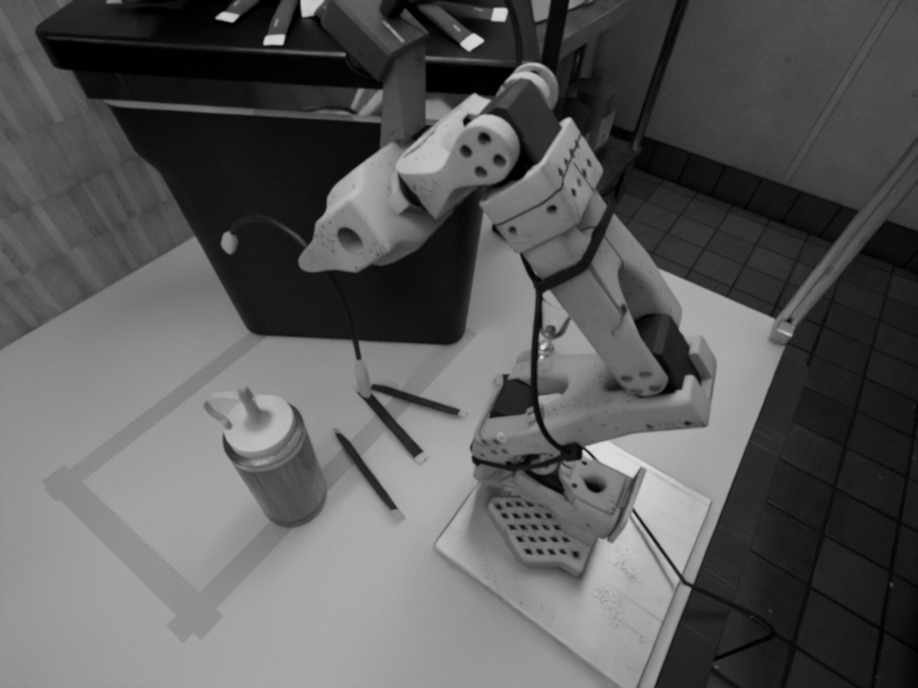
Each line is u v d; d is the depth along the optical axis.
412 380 0.534
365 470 0.458
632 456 0.474
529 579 0.402
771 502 1.386
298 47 0.311
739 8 1.834
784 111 1.942
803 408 1.585
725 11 1.862
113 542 0.420
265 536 0.428
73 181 0.520
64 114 0.488
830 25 1.723
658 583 0.405
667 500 0.448
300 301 0.511
